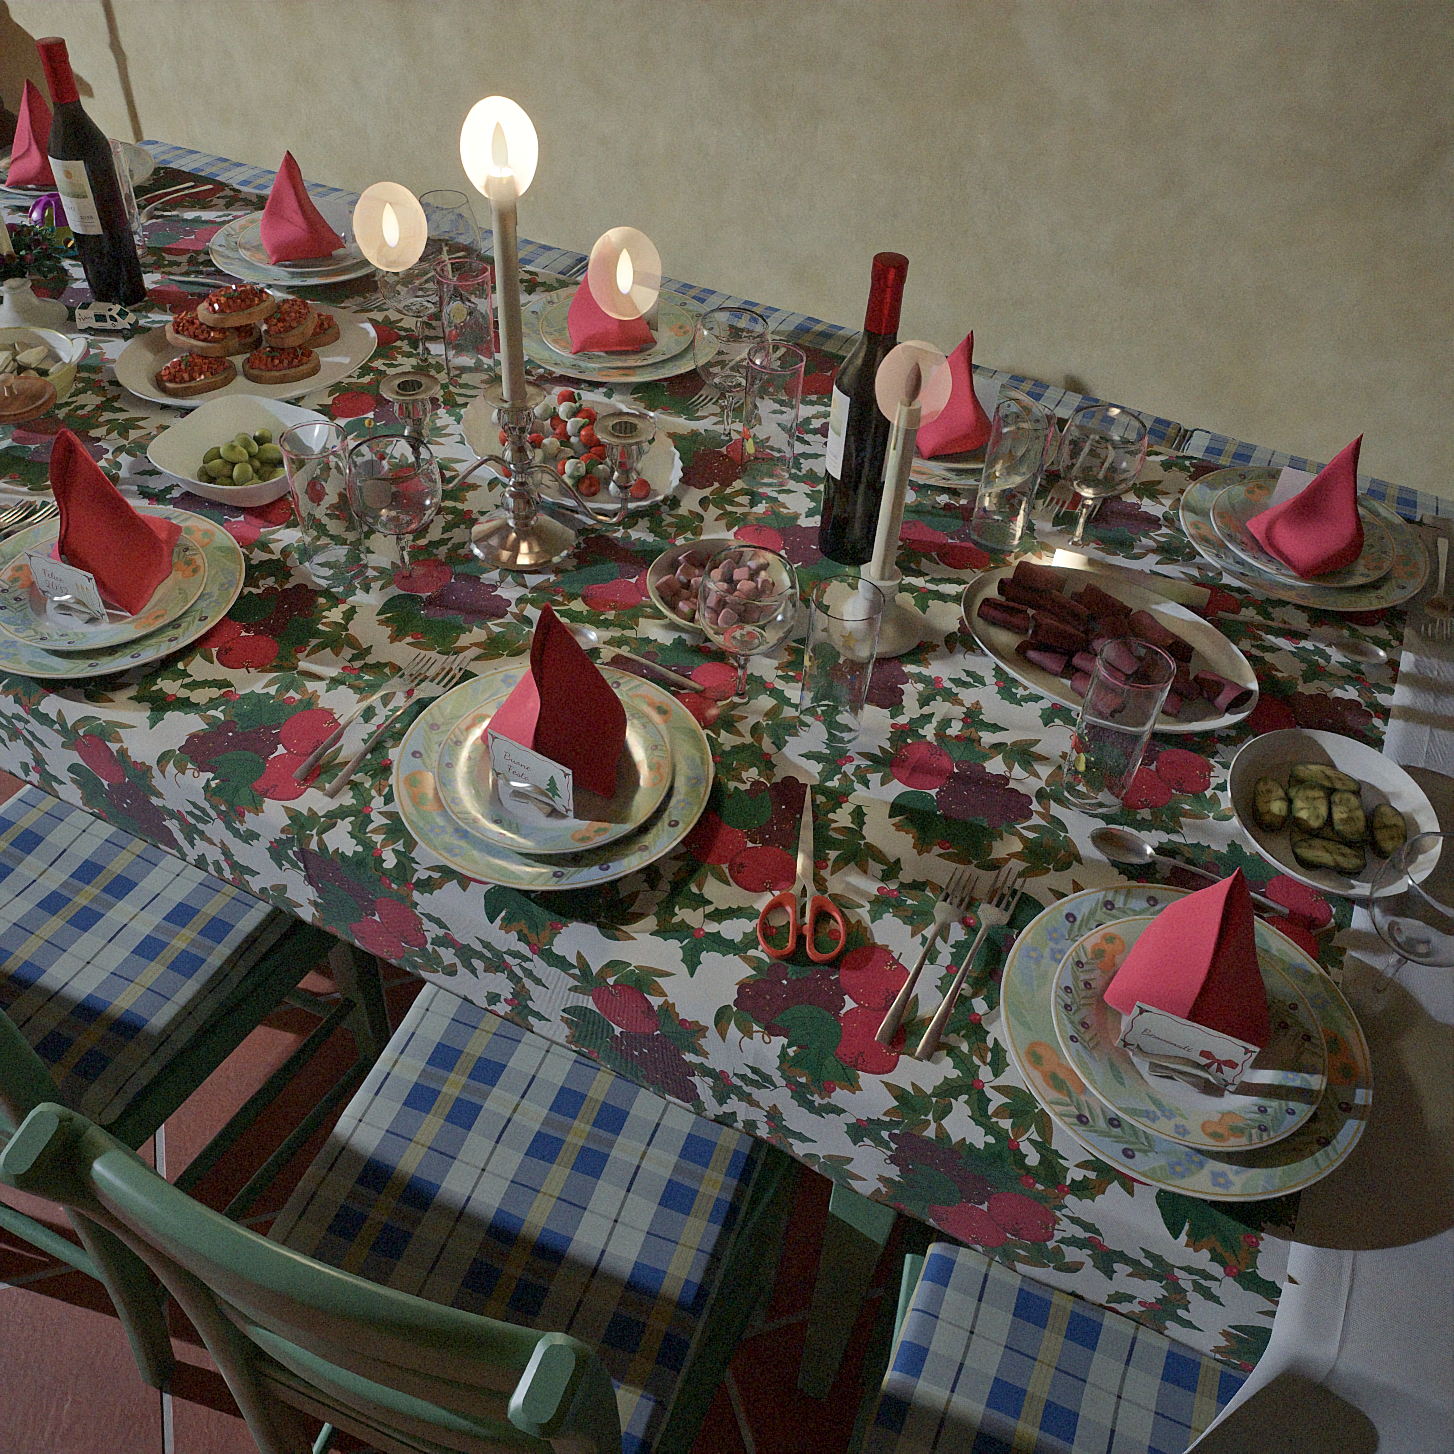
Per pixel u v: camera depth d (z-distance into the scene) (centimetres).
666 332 168.0
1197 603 133.1
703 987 97.0
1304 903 106.2
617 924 101.0
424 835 103.7
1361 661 127.9
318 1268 68.7
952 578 135.7
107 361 158.8
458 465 146.1
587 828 105.3
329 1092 158.7
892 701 121.3
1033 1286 109.1
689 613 125.8
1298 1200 87.1
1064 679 124.2
